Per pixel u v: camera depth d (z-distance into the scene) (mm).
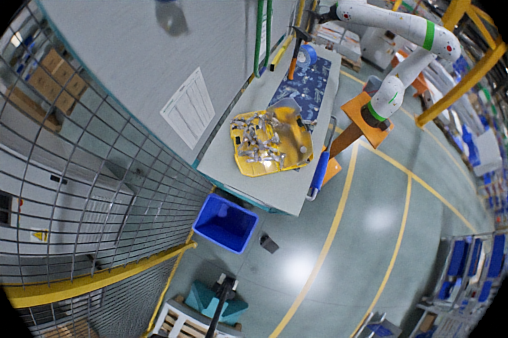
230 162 650
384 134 680
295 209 588
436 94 1750
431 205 1344
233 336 824
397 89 474
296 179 626
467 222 1059
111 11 96
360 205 1430
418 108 1937
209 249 1323
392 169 1549
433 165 1551
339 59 894
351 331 892
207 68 408
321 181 672
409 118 1832
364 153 1620
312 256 1288
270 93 765
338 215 1407
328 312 1050
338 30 2089
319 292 1150
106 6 82
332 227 1371
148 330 800
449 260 737
